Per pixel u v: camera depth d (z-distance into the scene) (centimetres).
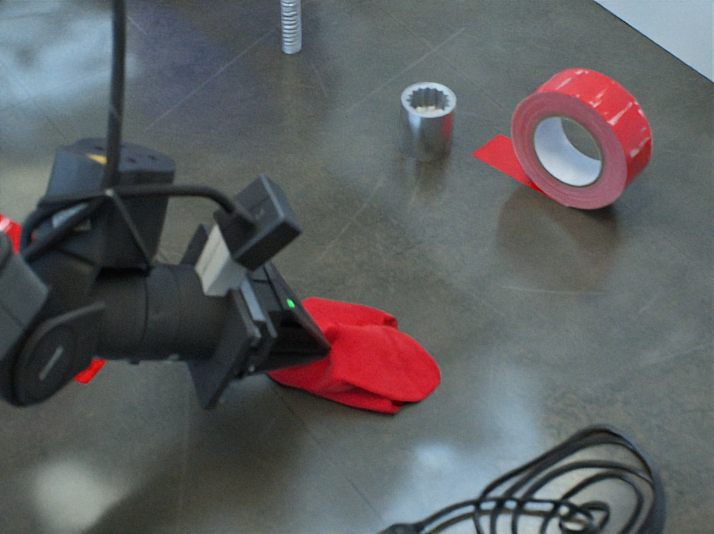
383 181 100.7
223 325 74.8
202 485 79.9
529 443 82.7
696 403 85.3
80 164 66.9
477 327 89.8
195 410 84.1
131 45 113.0
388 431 83.2
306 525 78.0
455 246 95.6
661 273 94.0
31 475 80.3
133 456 81.4
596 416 84.4
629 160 92.3
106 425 83.1
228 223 72.8
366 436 82.9
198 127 105.1
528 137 97.5
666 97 109.0
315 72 110.7
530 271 93.9
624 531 77.8
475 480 80.6
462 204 99.0
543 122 96.7
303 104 107.5
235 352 73.4
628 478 80.6
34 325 62.7
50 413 83.8
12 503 78.8
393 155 103.0
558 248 95.7
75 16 116.0
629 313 91.1
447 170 101.8
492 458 81.8
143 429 83.0
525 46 114.0
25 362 61.8
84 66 110.7
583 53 113.4
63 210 67.7
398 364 85.8
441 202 99.1
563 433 83.3
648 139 93.7
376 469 81.0
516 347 88.6
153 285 72.6
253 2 118.2
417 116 99.3
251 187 73.0
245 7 117.6
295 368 84.3
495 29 115.8
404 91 101.2
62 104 106.9
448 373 86.8
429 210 98.4
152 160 70.5
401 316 90.4
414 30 115.5
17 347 61.9
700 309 91.5
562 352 88.3
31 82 108.9
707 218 98.3
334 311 88.6
